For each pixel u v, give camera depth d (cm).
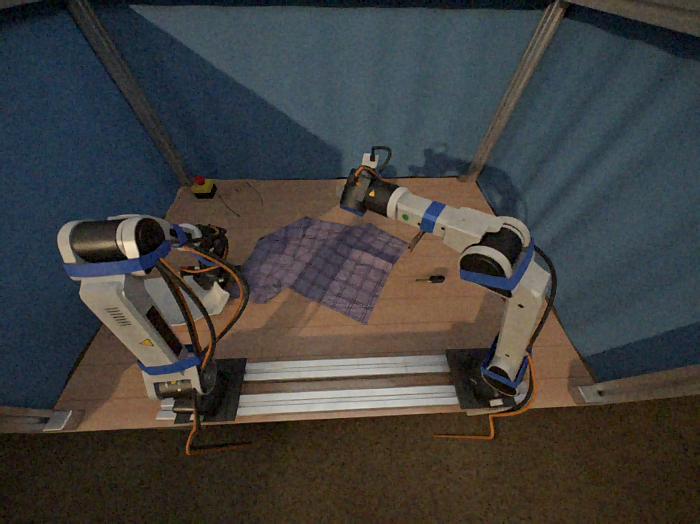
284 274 77.1
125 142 78.0
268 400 54.3
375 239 88.8
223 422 55.0
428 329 68.7
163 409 53.5
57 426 51.3
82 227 30.7
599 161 59.0
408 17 68.9
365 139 96.8
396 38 72.6
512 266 33.8
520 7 68.5
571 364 63.5
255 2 65.2
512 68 80.3
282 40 71.5
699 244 43.2
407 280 78.5
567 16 66.5
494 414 50.7
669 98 46.6
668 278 47.1
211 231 56.3
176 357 39.6
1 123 49.2
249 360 63.1
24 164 52.5
